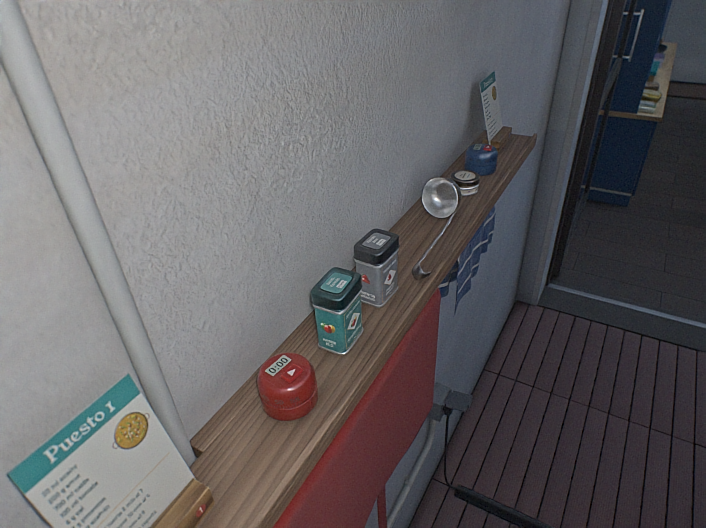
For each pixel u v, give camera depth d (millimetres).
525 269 2504
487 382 2172
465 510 1716
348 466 755
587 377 2169
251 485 493
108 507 407
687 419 1973
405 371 904
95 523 398
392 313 693
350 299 599
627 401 2056
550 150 2133
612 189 3339
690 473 1788
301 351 641
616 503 1726
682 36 5308
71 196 334
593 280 2719
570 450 1884
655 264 2811
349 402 571
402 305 706
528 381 2166
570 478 1793
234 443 533
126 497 420
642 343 2320
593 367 2213
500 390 2133
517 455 1877
